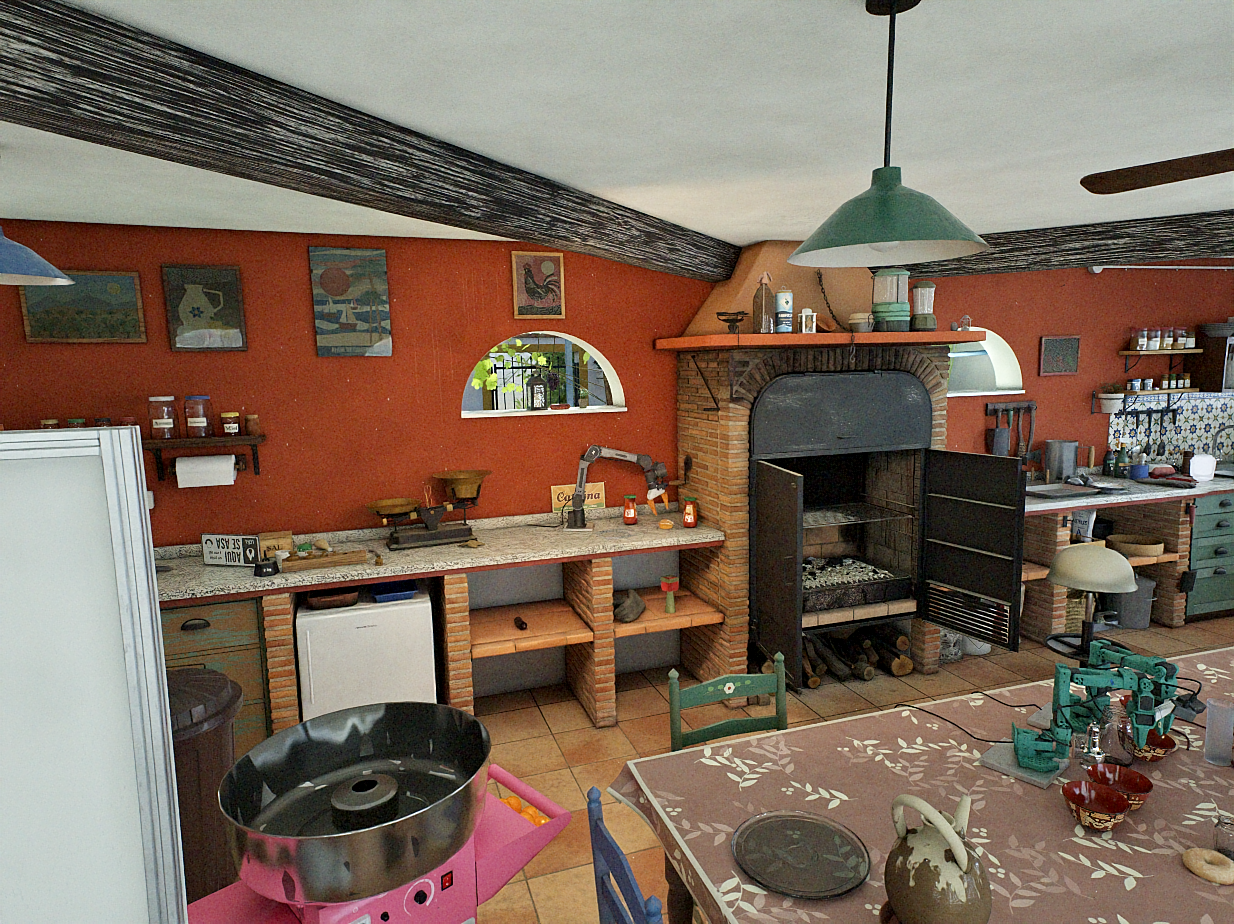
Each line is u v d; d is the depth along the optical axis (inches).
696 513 154.86
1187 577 192.12
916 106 76.59
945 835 49.55
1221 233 142.51
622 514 167.39
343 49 60.15
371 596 137.31
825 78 68.15
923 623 167.90
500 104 72.91
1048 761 74.87
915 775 74.86
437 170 83.71
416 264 147.69
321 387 144.84
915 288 154.77
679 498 171.22
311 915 55.95
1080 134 88.77
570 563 157.75
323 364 144.46
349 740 71.48
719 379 148.67
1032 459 201.62
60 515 35.47
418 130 80.57
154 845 37.42
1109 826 64.93
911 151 93.24
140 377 135.19
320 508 147.46
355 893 54.00
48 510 35.30
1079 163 102.39
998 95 74.31
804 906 57.51
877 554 180.57
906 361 157.30
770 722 90.11
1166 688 74.23
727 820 68.01
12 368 129.27
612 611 144.90
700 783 73.89
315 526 147.57
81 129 56.07
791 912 56.89
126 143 59.37
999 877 60.55
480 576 159.10
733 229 144.98
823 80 68.62
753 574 151.90
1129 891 59.12
